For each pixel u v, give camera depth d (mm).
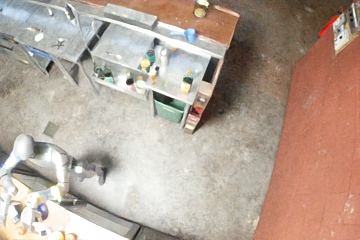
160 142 2361
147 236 1609
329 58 1867
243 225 2135
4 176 1015
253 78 2710
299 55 2917
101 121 2385
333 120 1535
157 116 2452
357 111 1266
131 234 1494
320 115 1759
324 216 1224
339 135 1397
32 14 1872
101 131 2349
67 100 2433
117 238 1212
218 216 2153
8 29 1790
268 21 3080
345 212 1053
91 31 1825
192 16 1603
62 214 1225
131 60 1730
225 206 2190
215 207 2181
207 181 2264
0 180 1000
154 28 1568
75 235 1192
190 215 2139
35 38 1761
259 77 2723
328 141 1514
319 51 2126
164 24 1567
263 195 2250
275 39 2968
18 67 2530
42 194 981
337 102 1549
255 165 2353
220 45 1559
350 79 1444
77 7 1603
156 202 2158
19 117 2317
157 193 2188
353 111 1312
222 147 2393
